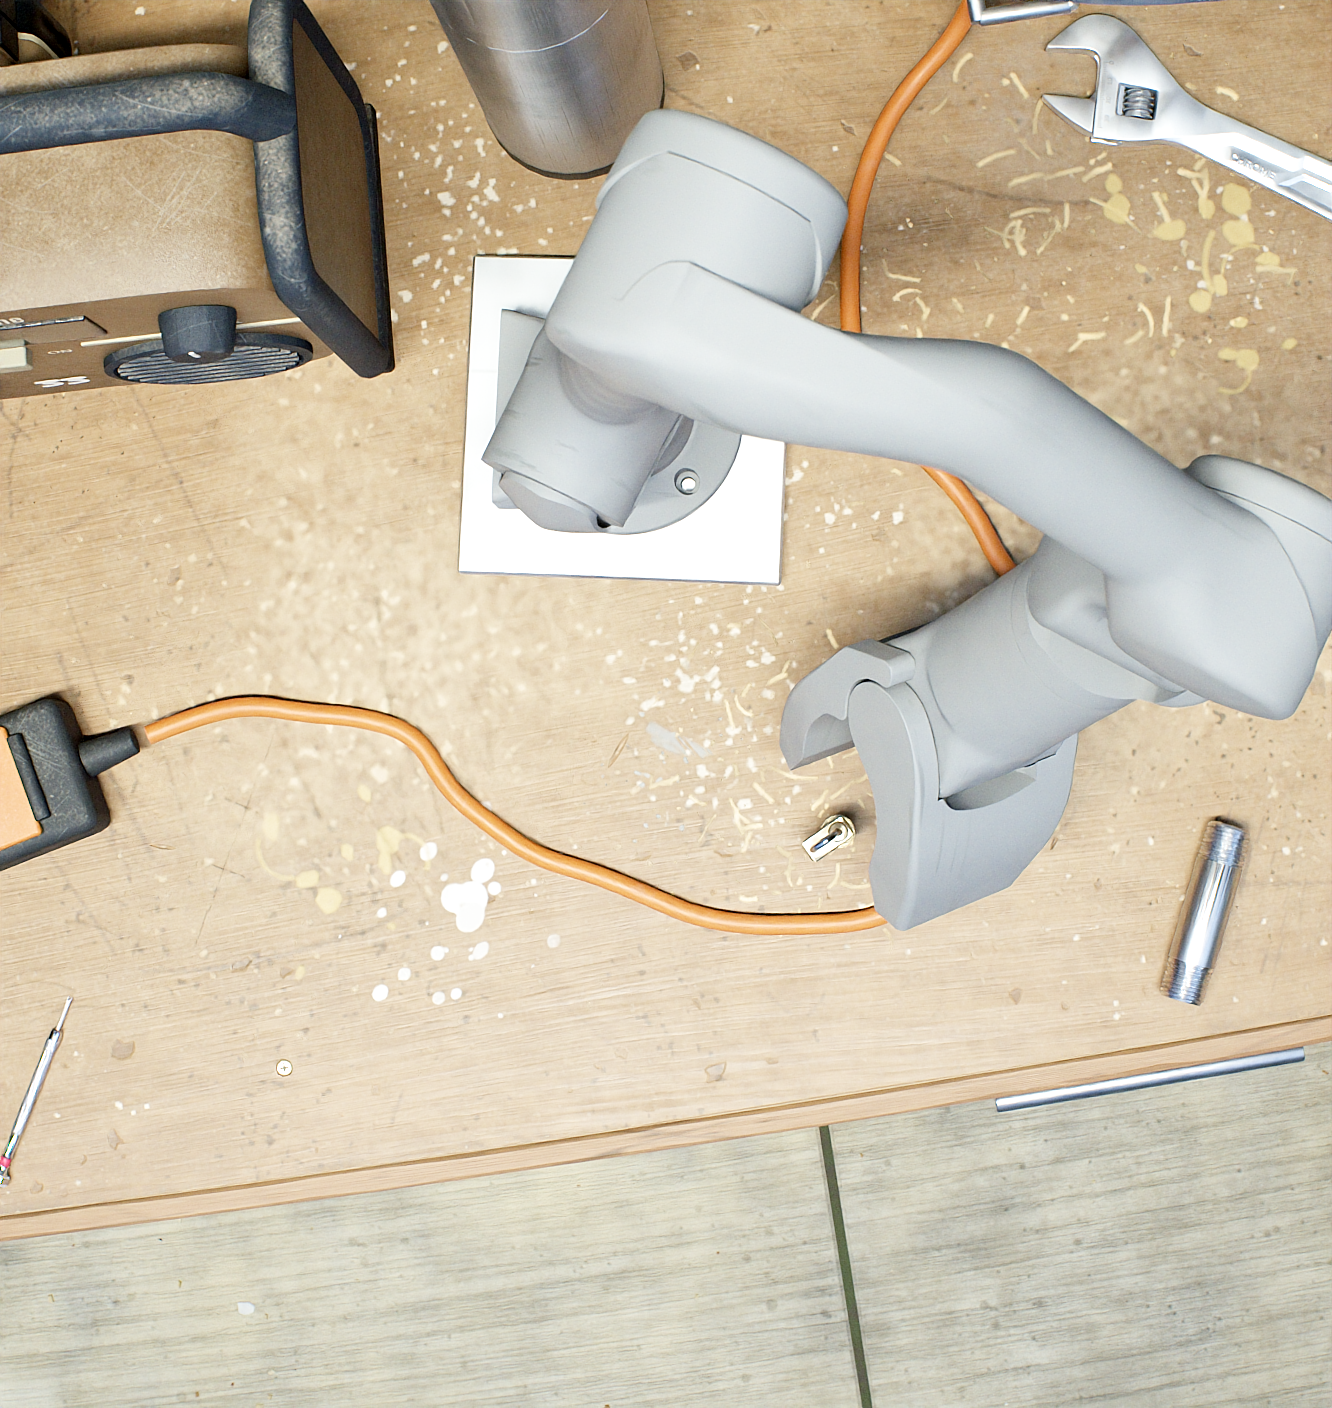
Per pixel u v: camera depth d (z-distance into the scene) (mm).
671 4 1255
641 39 1126
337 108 1164
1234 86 1236
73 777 1222
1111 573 842
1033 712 1005
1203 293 1231
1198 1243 2094
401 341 1256
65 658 1259
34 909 1254
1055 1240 2102
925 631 1060
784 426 765
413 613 1249
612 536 1235
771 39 1251
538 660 1244
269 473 1257
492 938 1239
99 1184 1246
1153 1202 2098
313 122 1099
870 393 758
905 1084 1224
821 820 1232
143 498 1260
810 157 1247
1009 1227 2105
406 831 1244
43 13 1163
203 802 1251
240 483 1257
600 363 771
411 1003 1240
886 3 1249
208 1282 2144
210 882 1249
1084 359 1234
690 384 758
